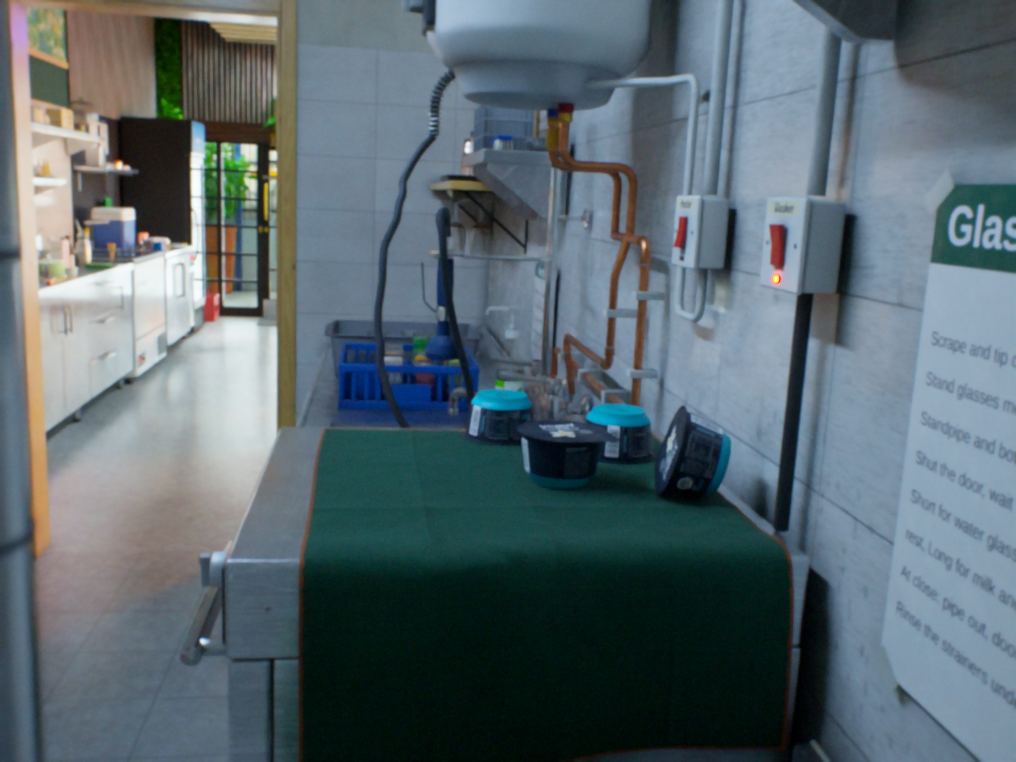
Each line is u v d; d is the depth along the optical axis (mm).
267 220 10765
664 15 1495
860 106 881
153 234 9093
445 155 3661
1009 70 674
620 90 1759
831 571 919
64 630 3160
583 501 1047
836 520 911
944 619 718
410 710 868
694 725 920
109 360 6269
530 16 1322
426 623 856
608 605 882
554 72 1383
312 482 1069
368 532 918
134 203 9017
